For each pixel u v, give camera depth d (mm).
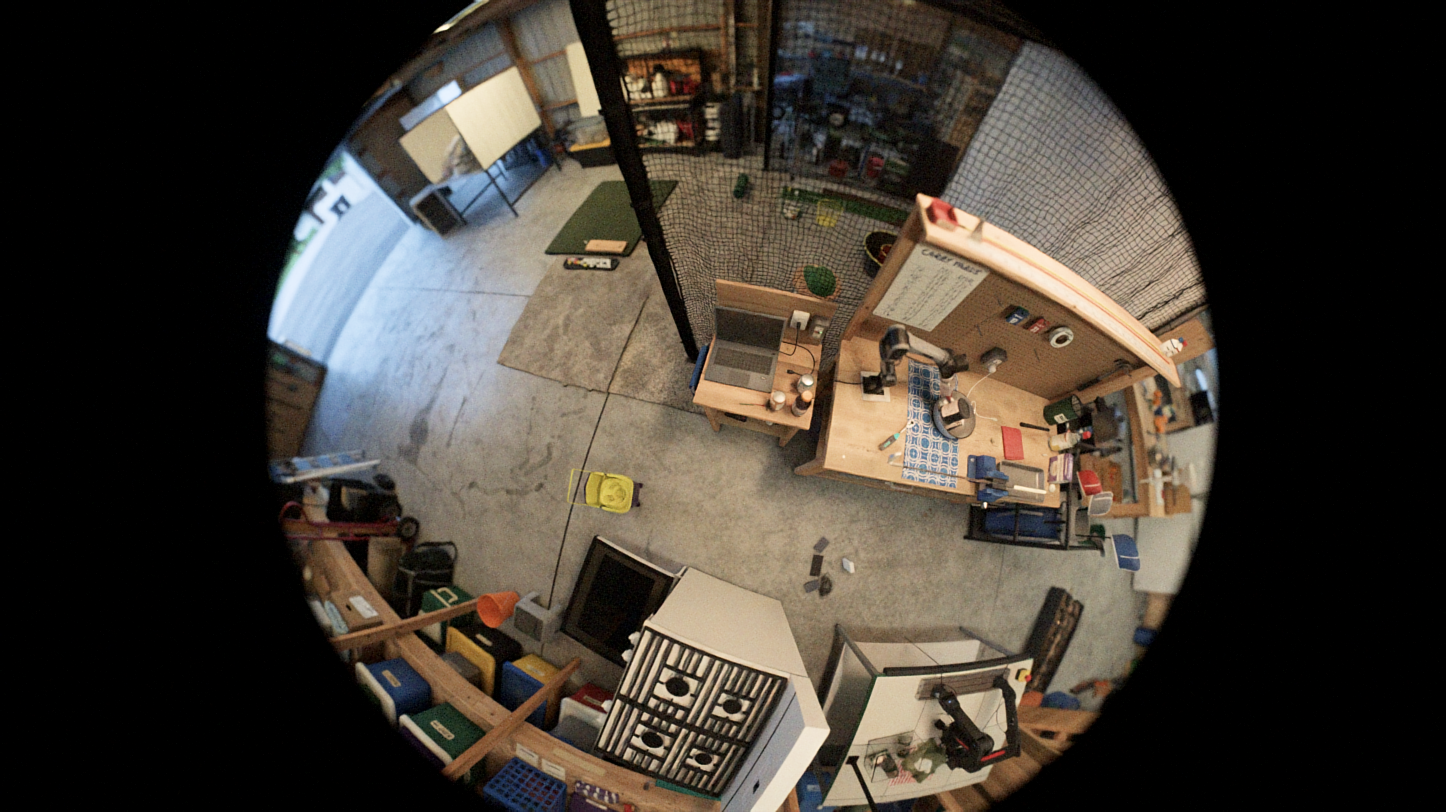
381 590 1048
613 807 543
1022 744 655
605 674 1441
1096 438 1723
